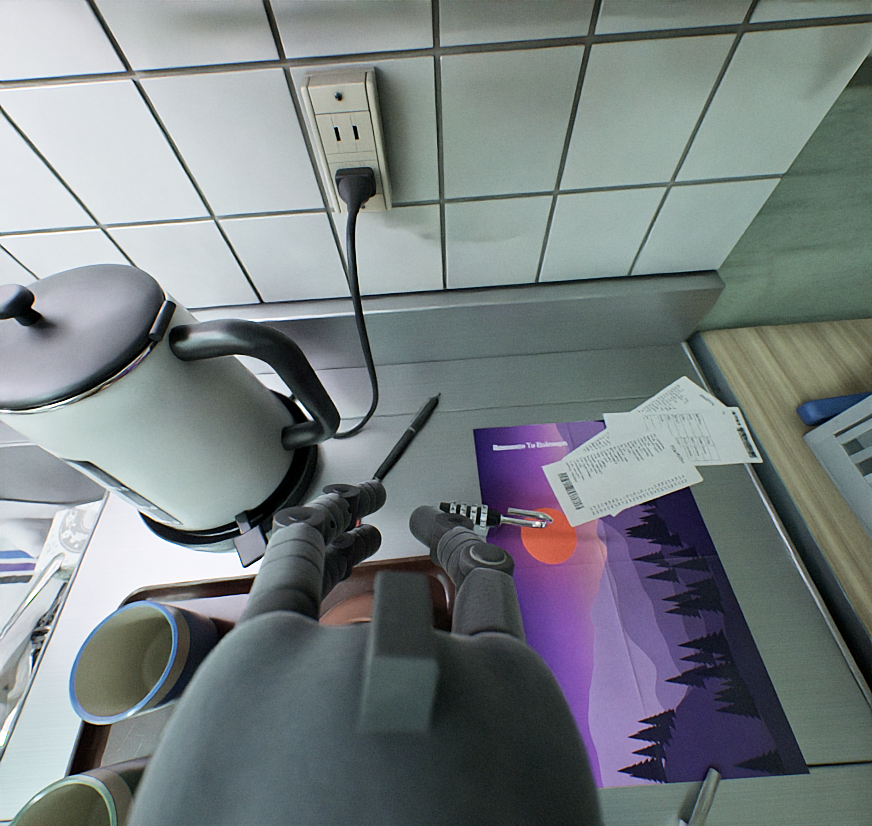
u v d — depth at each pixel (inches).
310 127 11.10
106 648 11.07
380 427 17.25
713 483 15.27
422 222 13.80
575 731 3.99
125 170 11.78
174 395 9.94
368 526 9.69
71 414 8.62
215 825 2.84
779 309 19.16
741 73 10.62
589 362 18.66
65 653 13.12
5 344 8.71
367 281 15.87
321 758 2.94
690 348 20.04
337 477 16.07
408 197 13.00
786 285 17.81
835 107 11.71
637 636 12.67
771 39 10.04
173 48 9.50
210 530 13.91
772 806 10.49
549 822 3.15
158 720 11.92
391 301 16.41
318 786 2.80
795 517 14.69
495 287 16.60
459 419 17.29
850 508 14.51
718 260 16.01
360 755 2.94
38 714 12.26
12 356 8.51
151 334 8.99
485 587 6.45
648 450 16.03
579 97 10.97
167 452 10.52
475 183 12.73
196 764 3.12
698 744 11.21
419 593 3.85
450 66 10.11
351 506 8.47
